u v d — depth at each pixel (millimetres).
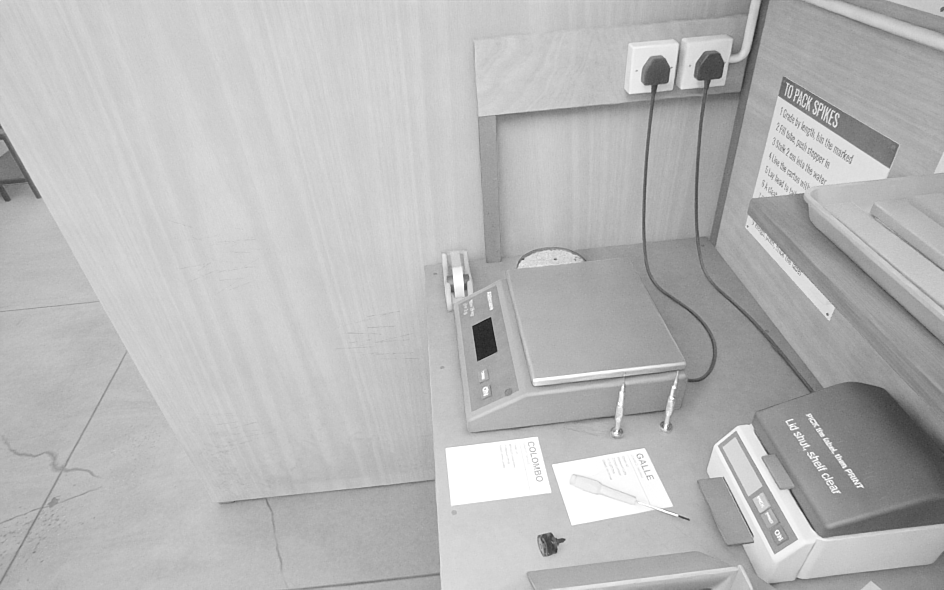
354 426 1703
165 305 1395
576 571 735
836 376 951
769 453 771
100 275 1331
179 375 1532
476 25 1079
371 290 1418
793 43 972
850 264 541
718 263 1287
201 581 1691
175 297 1384
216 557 1748
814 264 547
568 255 1271
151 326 1429
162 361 1498
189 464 2031
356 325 1479
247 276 1365
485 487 882
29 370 2483
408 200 1282
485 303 1117
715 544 785
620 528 813
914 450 688
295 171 1220
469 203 1299
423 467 1842
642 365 903
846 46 851
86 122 1124
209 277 1358
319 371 1562
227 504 1893
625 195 1318
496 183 1231
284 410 1641
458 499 868
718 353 1069
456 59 1112
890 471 675
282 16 1042
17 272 3124
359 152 1207
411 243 1348
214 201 1245
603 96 1138
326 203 1270
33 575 1740
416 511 1828
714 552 776
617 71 1111
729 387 1003
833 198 602
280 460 1768
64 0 999
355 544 1753
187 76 1089
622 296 1040
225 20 1038
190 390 1567
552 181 1283
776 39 1018
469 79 1137
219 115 1138
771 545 707
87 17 1017
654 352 923
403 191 1268
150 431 2164
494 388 950
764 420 784
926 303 448
